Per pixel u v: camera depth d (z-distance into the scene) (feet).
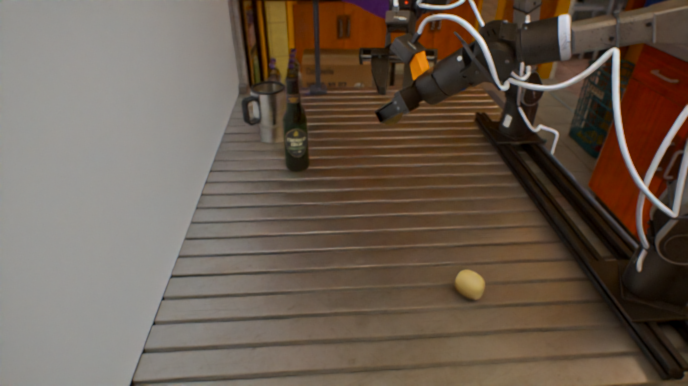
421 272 2.544
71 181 1.535
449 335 2.211
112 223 1.825
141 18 2.195
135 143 2.078
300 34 11.608
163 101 2.470
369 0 7.003
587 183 8.246
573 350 2.114
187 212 2.848
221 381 1.957
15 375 1.229
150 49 2.301
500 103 4.702
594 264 2.446
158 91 2.398
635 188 6.404
